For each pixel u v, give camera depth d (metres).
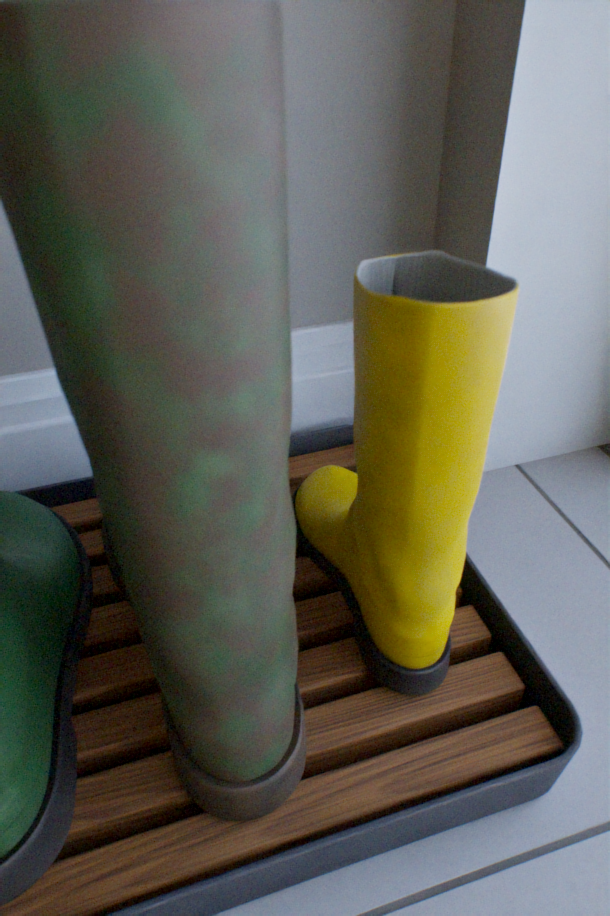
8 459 0.577
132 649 0.464
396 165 0.548
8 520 0.490
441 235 0.582
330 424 0.660
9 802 0.317
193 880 0.357
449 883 0.380
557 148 0.484
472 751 0.401
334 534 0.484
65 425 0.575
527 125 0.467
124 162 0.159
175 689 0.321
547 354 0.595
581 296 0.569
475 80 0.488
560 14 0.432
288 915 0.368
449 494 0.327
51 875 0.355
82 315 0.186
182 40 0.149
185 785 0.376
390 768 0.394
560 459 0.673
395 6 0.482
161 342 0.190
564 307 0.570
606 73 0.463
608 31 0.447
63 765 0.368
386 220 0.573
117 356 0.192
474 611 0.482
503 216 0.502
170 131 0.158
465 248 0.548
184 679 0.300
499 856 0.389
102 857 0.361
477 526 0.600
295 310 0.597
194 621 0.273
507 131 0.465
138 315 0.184
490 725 0.414
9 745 0.306
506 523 0.602
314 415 0.648
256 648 0.290
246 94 0.163
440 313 0.265
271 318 0.204
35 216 0.174
